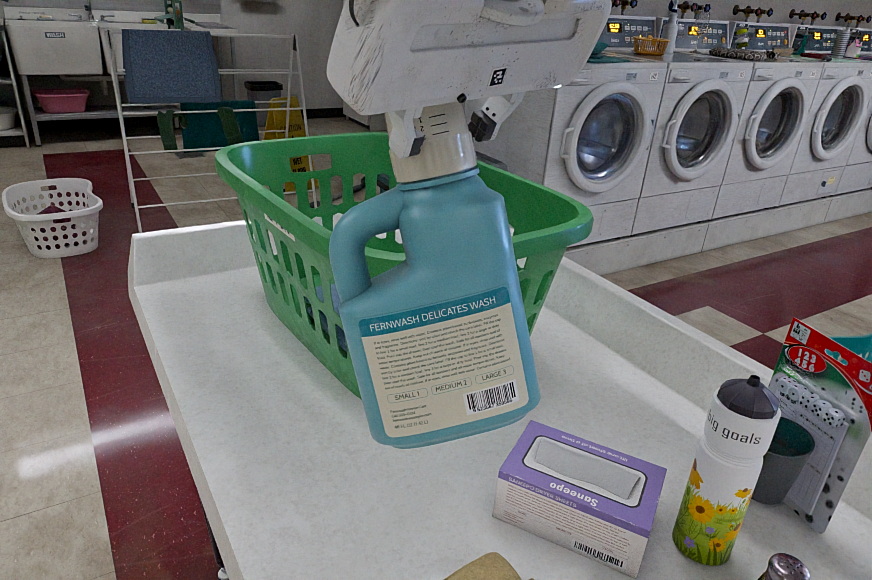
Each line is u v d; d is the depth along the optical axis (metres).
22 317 2.601
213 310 1.105
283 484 0.740
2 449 1.901
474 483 0.762
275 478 0.748
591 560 0.669
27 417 2.040
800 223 4.306
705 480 0.642
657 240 3.519
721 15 4.394
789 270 3.627
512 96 0.442
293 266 0.913
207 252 1.232
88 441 1.958
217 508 0.700
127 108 5.334
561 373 0.995
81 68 4.861
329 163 5.058
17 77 5.146
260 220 0.965
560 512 0.666
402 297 0.440
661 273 3.464
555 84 0.451
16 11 4.952
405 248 0.458
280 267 0.969
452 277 0.441
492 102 0.458
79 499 1.745
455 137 0.433
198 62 3.331
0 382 2.197
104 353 2.402
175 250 1.203
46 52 4.699
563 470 0.686
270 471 0.758
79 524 1.668
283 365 0.964
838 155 4.176
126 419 2.063
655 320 1.023
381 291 0.449
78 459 1.884
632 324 1.052
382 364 0.453
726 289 3.326
